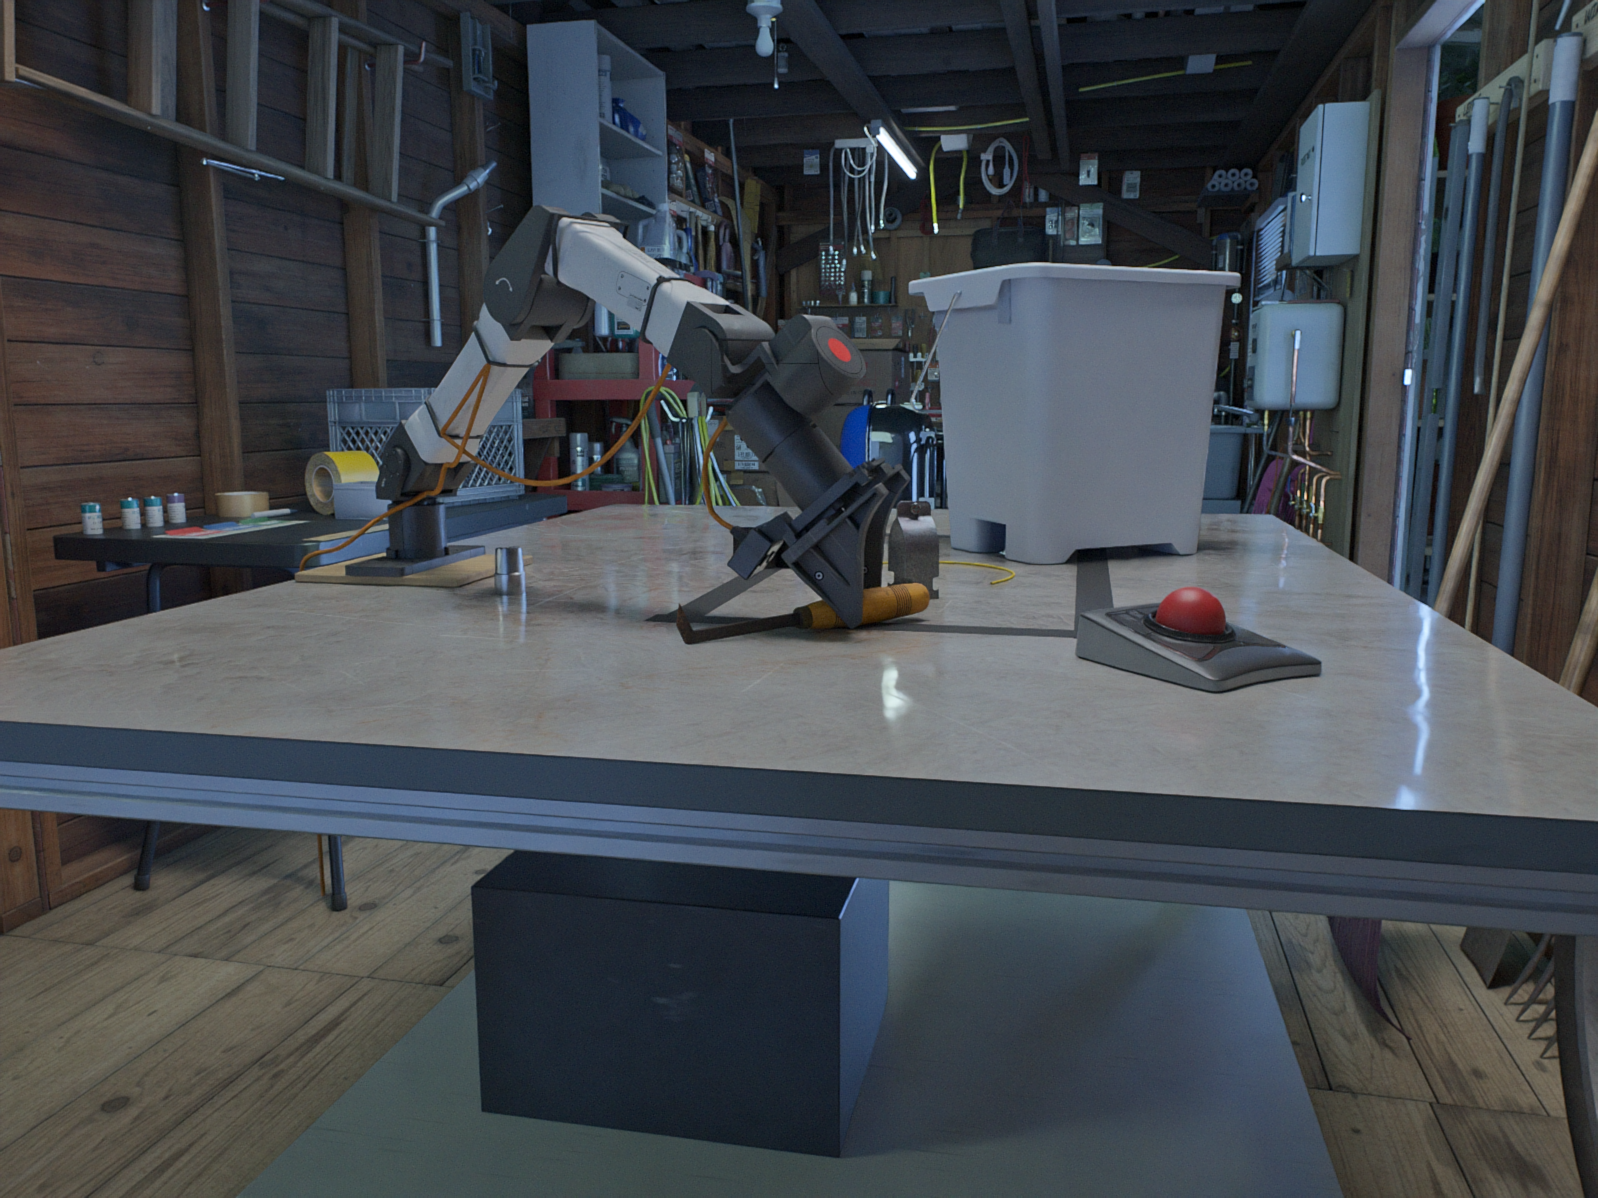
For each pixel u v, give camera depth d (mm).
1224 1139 1301
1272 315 4143
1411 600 1190
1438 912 605
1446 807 593
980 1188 1222
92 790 777
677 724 747
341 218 3463
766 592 1251
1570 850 578
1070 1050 1479
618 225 1195
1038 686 842
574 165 4268
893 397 4755
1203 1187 1222
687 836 694
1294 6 5155
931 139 6707
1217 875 633
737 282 6834
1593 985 1307
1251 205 6777
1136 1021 1547
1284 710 776
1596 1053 1288
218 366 2899
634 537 1745
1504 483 2819
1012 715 766
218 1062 1895
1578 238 2259
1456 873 600
